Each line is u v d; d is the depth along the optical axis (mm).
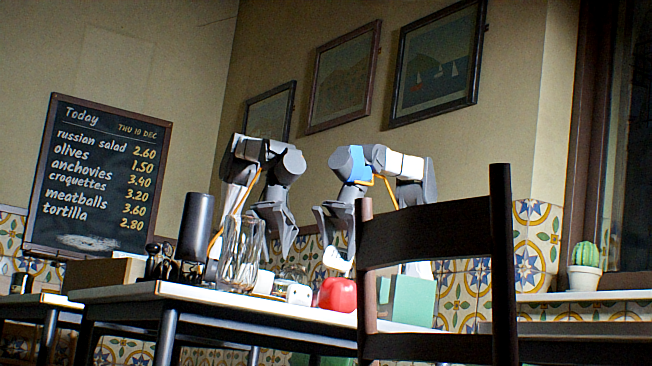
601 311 2552
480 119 3197
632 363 1488
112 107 4898
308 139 4247
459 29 3398
